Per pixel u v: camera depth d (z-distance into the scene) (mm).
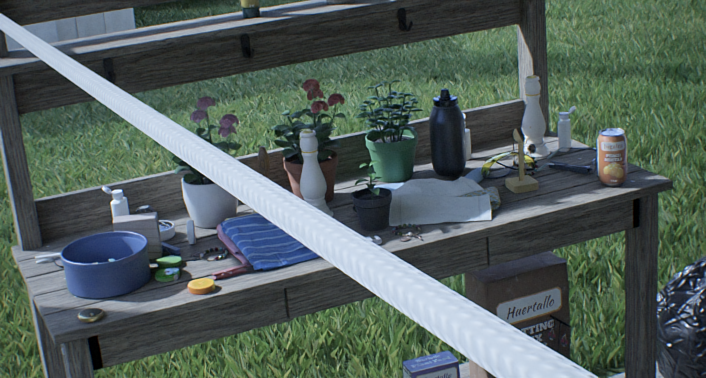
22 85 2481
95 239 2376
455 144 2730
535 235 2544
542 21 2924
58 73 2506
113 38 2483
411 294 147
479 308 138
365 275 159
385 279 154
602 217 2608
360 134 2852
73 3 2479
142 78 2588
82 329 2127
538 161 2823
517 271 2812
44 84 2500
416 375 2740
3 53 2399
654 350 2774
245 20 2547
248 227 2453
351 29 2766
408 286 149
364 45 2792
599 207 2549
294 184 2645
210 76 2653
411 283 149
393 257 159
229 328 2295
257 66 2693
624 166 2594
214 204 2537
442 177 2767
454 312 138
